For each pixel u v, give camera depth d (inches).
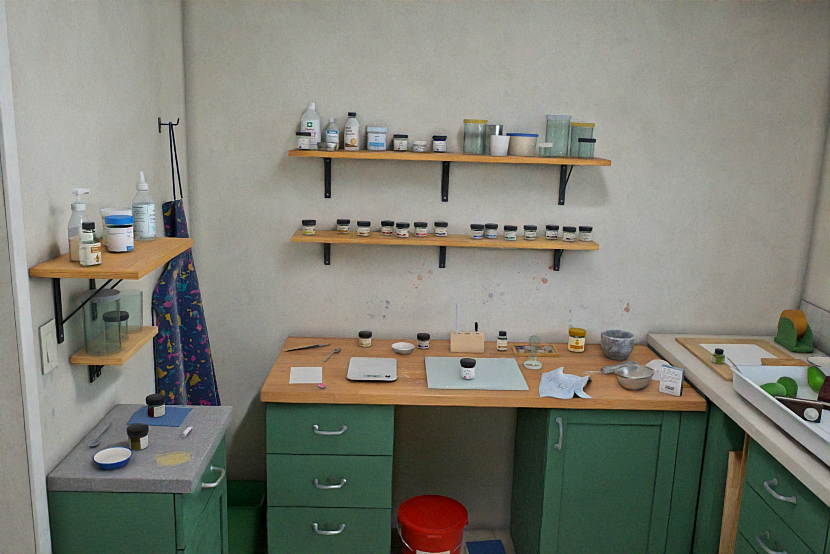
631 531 99.35
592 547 99.76
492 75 107.65
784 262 114.72
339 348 110.40
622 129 109.74
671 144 110.38
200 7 104.78
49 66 65.30
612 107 109.01
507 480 121.87
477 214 112.08
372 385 95.72
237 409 118.16
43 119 64.45
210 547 79.93
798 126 110.18
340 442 95.31
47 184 65.50
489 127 105.65
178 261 97.72
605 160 102.00
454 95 108.16
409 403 93.28
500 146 102.58
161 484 66.89
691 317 116.37
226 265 113.00
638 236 113.34
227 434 119.07
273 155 109.52
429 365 102.60
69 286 70.49
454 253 113.33
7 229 58.81
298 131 108.83
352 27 105.79
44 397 65.98
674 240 113.60
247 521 106.19
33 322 63.59
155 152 94.66
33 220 63.13
